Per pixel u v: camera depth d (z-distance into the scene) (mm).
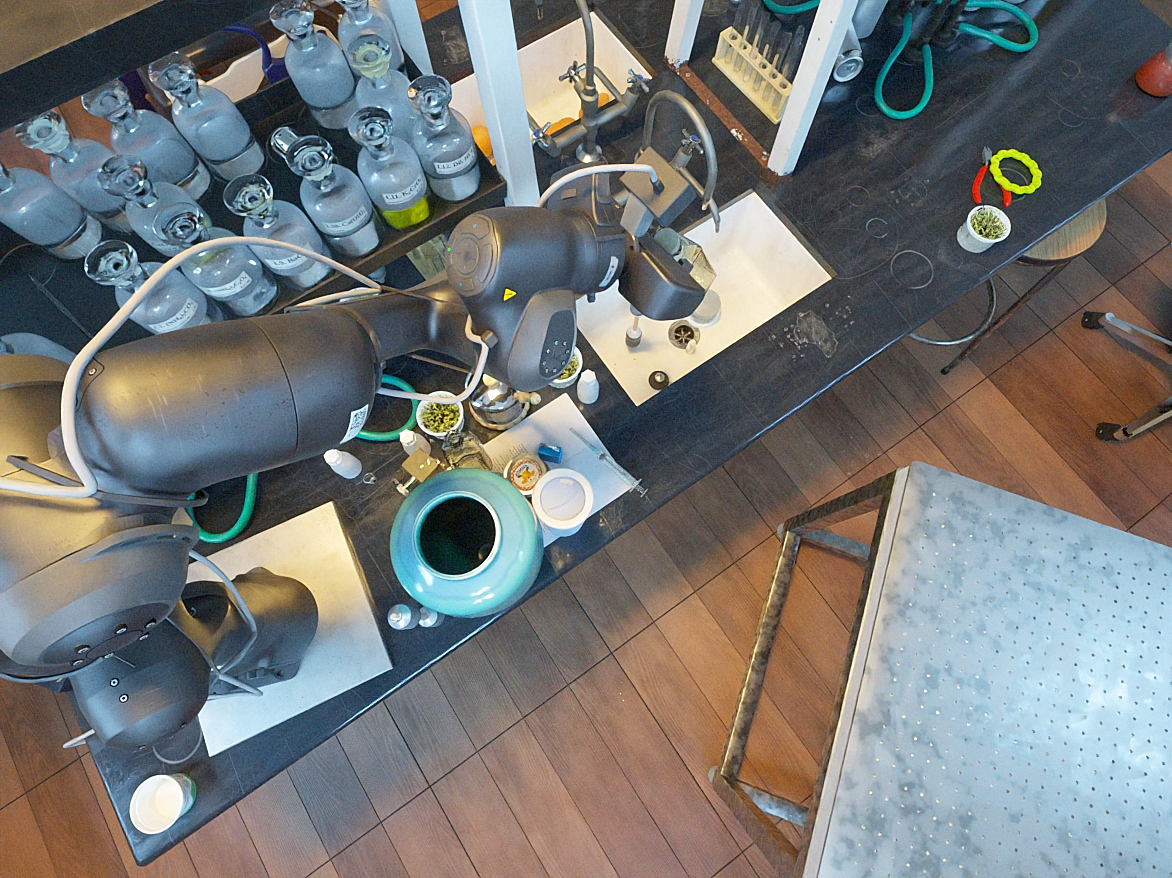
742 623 1776
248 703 949
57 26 484
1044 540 1063
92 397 356
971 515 1075
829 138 1277
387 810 1635
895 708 985
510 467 990
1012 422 1955
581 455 1080
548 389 1115
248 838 1614
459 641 992
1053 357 2020
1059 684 997
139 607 387
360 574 1016
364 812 1633
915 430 1947
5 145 2231
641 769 1666
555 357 607
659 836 1622
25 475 372
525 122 721
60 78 451
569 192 630
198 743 946
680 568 1819
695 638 1764
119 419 355
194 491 418
